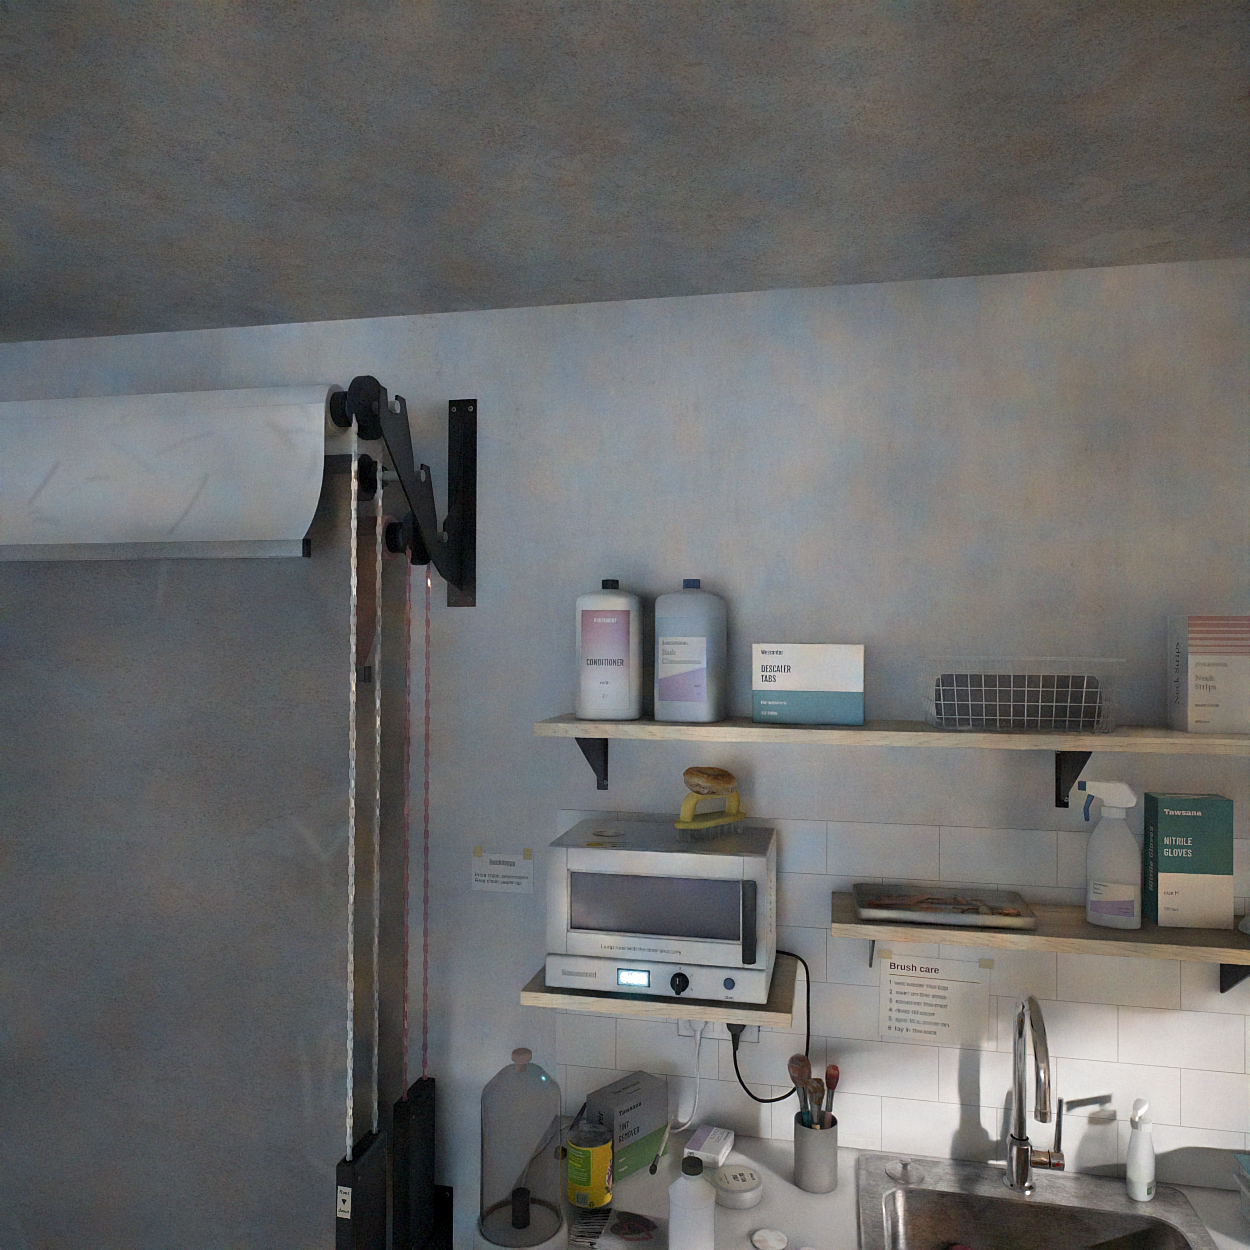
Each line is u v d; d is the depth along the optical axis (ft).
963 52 3.574
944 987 5.735
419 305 6.325
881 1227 5.041
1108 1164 5.545
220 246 5.386
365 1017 6.535
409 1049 6.467
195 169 4.500
